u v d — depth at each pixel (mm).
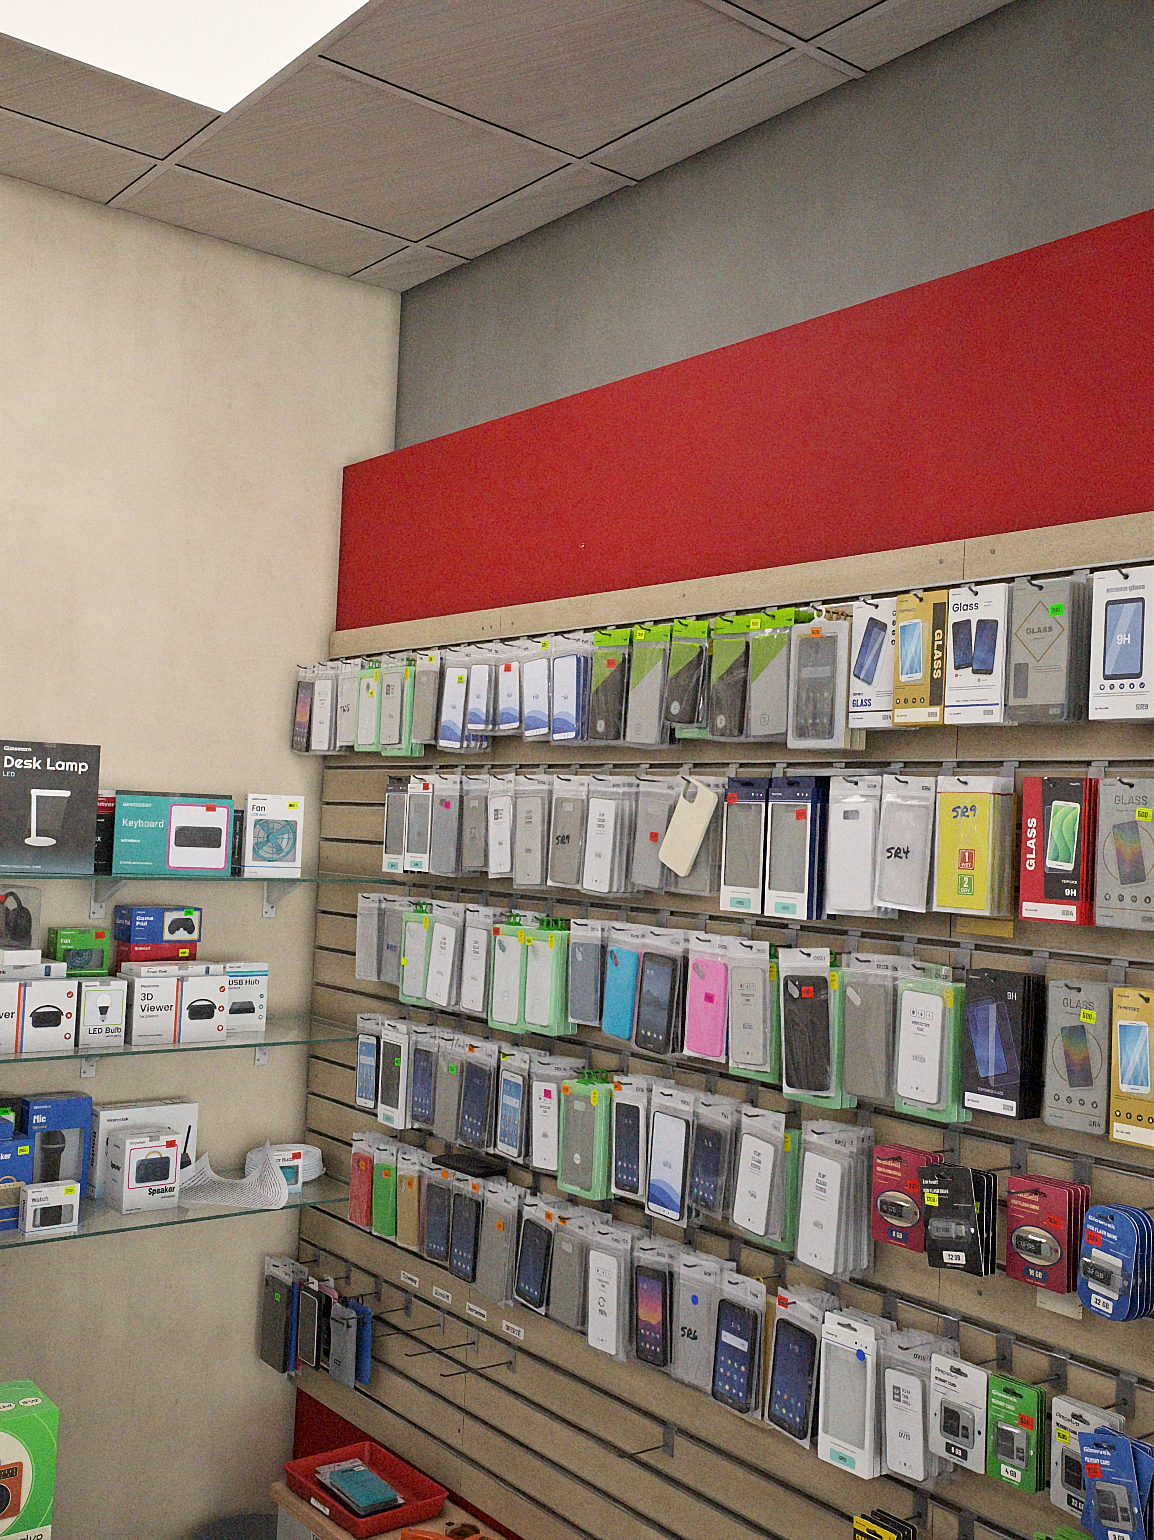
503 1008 2878
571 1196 2833
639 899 2731
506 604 3141
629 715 2635
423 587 3397
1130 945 1969
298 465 3640
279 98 2817
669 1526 2585
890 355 2366
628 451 2856
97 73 2758
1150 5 2208
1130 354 2040
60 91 2834
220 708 3517
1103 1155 1984
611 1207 2742
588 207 3227
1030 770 2100
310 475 3659
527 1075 2825
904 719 2156
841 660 2267
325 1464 3207
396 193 3212
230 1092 3535
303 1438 3604
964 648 2081
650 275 3053
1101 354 2074
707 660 2512
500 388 3449
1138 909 1870
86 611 3325
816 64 2605
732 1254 2498
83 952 3214
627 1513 2668
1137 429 2025
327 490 3688
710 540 2665
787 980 2312
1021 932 2098
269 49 2614
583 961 2704
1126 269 2052
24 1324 3250
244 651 3554
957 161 2463
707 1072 2589
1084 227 2271
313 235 3465
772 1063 2356
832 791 2270
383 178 3141
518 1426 2926
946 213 2475
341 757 3605
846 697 2274
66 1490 3308
